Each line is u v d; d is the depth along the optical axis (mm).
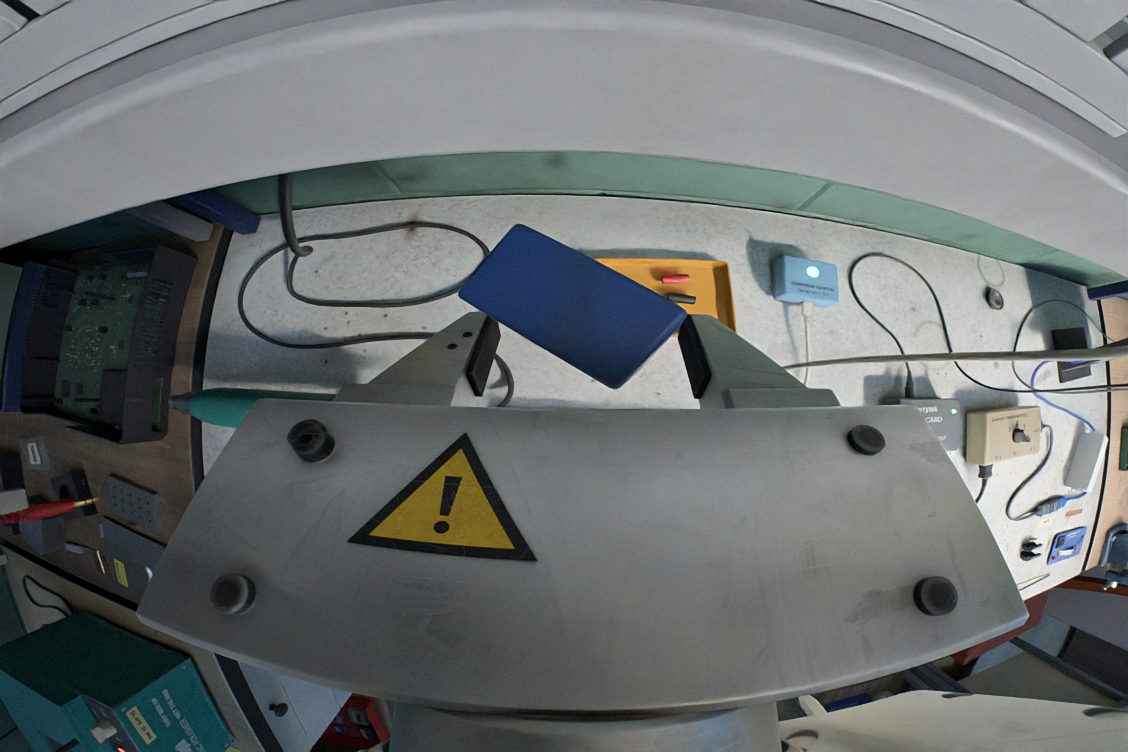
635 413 54
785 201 320
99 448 273
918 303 338
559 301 88
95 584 248
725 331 100
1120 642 451
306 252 174
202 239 299
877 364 329
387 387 75
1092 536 337
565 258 86
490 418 52
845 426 52
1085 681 514
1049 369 346
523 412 53
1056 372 347
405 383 79
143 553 259
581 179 306
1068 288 364
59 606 232
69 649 163
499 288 90
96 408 248
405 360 86
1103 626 534
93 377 269
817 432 51
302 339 303
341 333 306
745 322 325
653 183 309
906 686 1055
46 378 250
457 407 54
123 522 266
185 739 172
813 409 55
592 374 88
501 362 305
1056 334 346
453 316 312
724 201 336
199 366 302
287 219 122
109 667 171
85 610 239
